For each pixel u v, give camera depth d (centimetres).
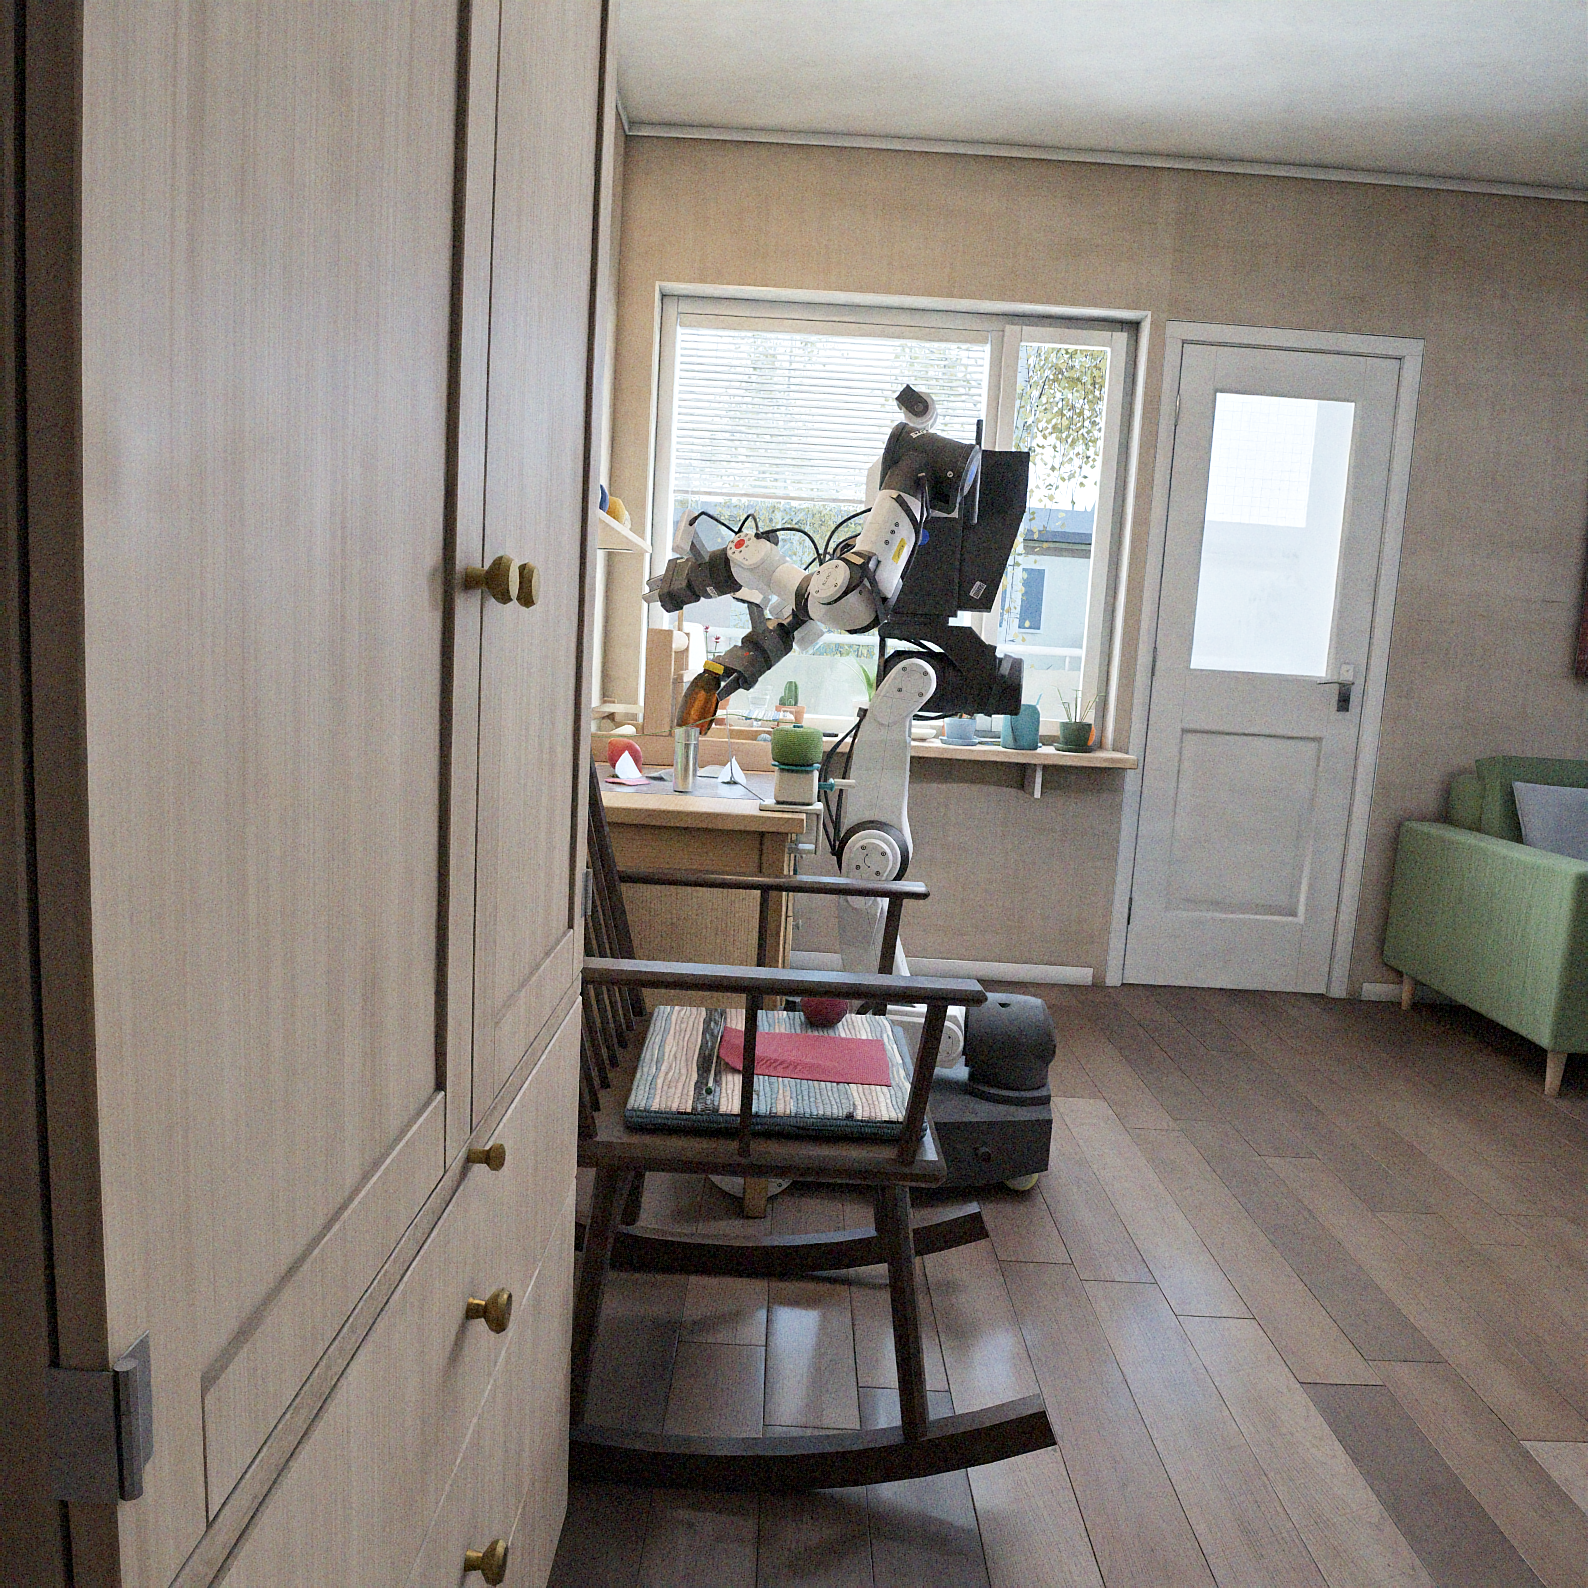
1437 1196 224.4
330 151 45.2
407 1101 62.5
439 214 58.9
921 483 188.2
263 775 43.1
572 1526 128.2
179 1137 37.1
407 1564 64.5
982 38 272.9
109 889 32.4
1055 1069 285.7
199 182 35.8
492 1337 83.0
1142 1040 311.8
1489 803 333.5
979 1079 223.5
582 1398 134.6
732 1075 146.4
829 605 189.2
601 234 100.2
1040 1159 212.6
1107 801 355.9
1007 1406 135.9
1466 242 332.8
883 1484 137.9
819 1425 148.1
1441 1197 224.1
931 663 213.4
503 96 67.0
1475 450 340.8
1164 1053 302.0
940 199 332.7
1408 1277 192.8
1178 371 339.1
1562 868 277.4
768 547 202.2
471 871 70.9
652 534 356.0
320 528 46.9
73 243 29.1
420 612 60.1
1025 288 335.8
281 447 42.9
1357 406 341.9
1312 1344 171.8
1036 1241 199.3
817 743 193.5
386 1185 58.1
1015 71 287.5
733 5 264.8
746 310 346.9
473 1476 79.2
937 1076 230.4
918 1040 219.0
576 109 89.5
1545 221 331.8
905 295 336.3
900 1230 134.2
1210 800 357.8
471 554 66.8
